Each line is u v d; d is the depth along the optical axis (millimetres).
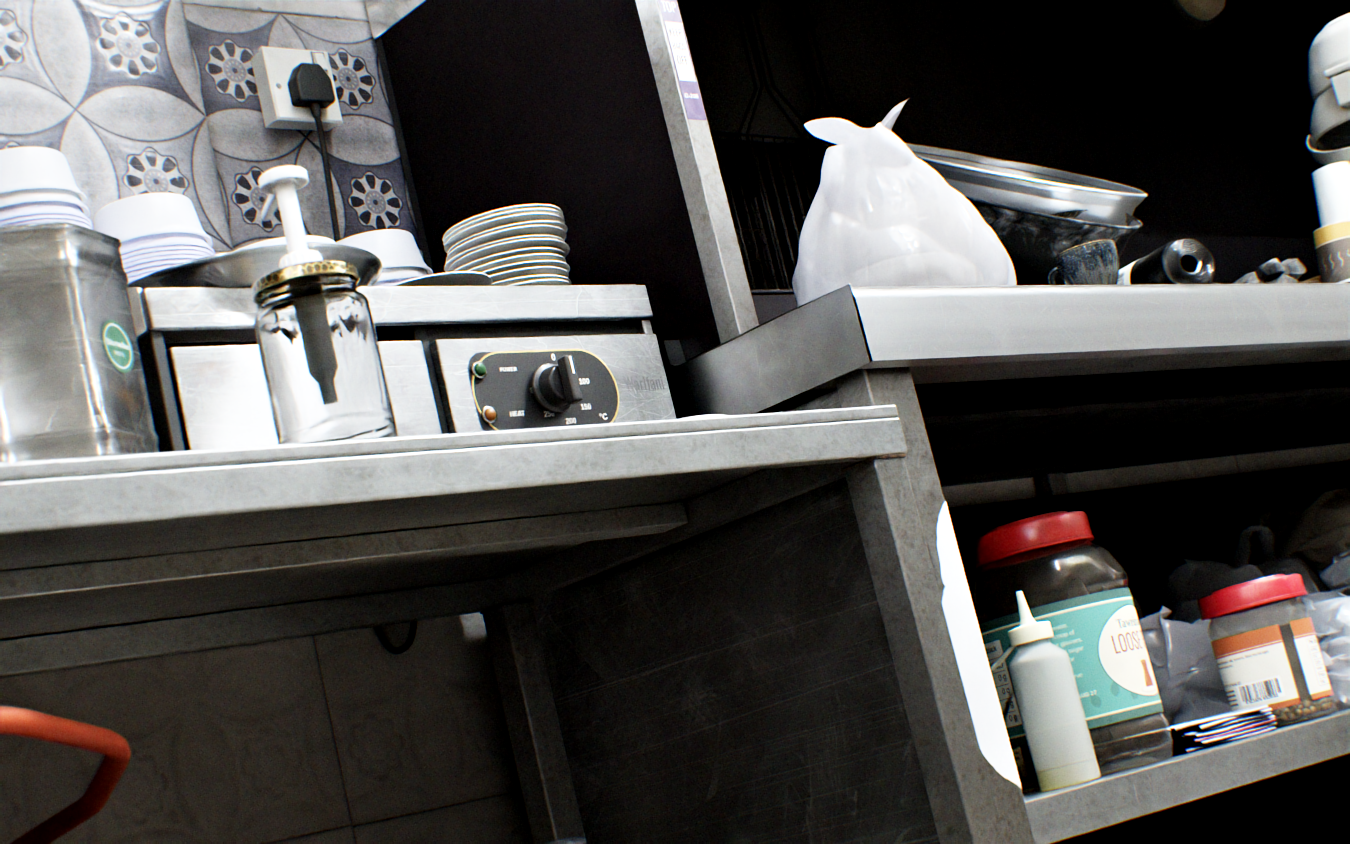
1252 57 3839
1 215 1934
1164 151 3548
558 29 2263
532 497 1865
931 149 2983
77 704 1975
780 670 2074
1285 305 2445
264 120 2366
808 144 2892
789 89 2954
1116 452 3031
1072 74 3435
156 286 1787
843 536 2007
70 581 1644
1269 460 3511
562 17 2258
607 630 2254
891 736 1974
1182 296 2308
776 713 2080
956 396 2521
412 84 2451
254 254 1779
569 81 2254
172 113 2240
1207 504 3292
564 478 1634
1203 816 2916
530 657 2271
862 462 1890
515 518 1954
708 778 2153
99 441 1583
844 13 3088
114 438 1596
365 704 2228
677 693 2181
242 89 2360
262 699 2104
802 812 2061
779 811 2083
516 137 2321
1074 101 3415
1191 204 3554
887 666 1974
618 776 2252
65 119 2153
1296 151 3842
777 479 2004
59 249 1609
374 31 2500
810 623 2042
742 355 2054
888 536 1875
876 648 1983
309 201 2375
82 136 2160
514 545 1961
